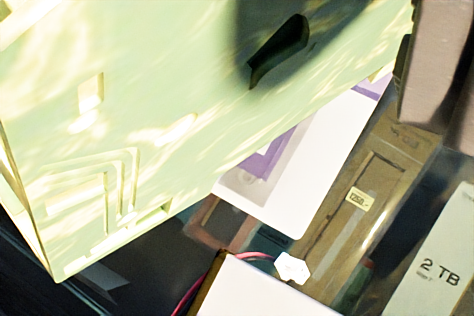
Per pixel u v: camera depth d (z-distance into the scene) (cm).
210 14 6.5
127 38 5.9
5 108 5.5
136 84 6.8
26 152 6.5
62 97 6.0
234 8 6.8
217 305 19.3
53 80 5.6
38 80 5.5
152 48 6.3
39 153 6.7
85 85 6.3
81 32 5.3
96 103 6.6
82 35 5.3
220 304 19.3
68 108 6.3
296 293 18.7
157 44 6.3
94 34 5.4
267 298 18.9
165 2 5.7
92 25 5.3
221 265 19.5
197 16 6.4
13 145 6.2
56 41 5.2
